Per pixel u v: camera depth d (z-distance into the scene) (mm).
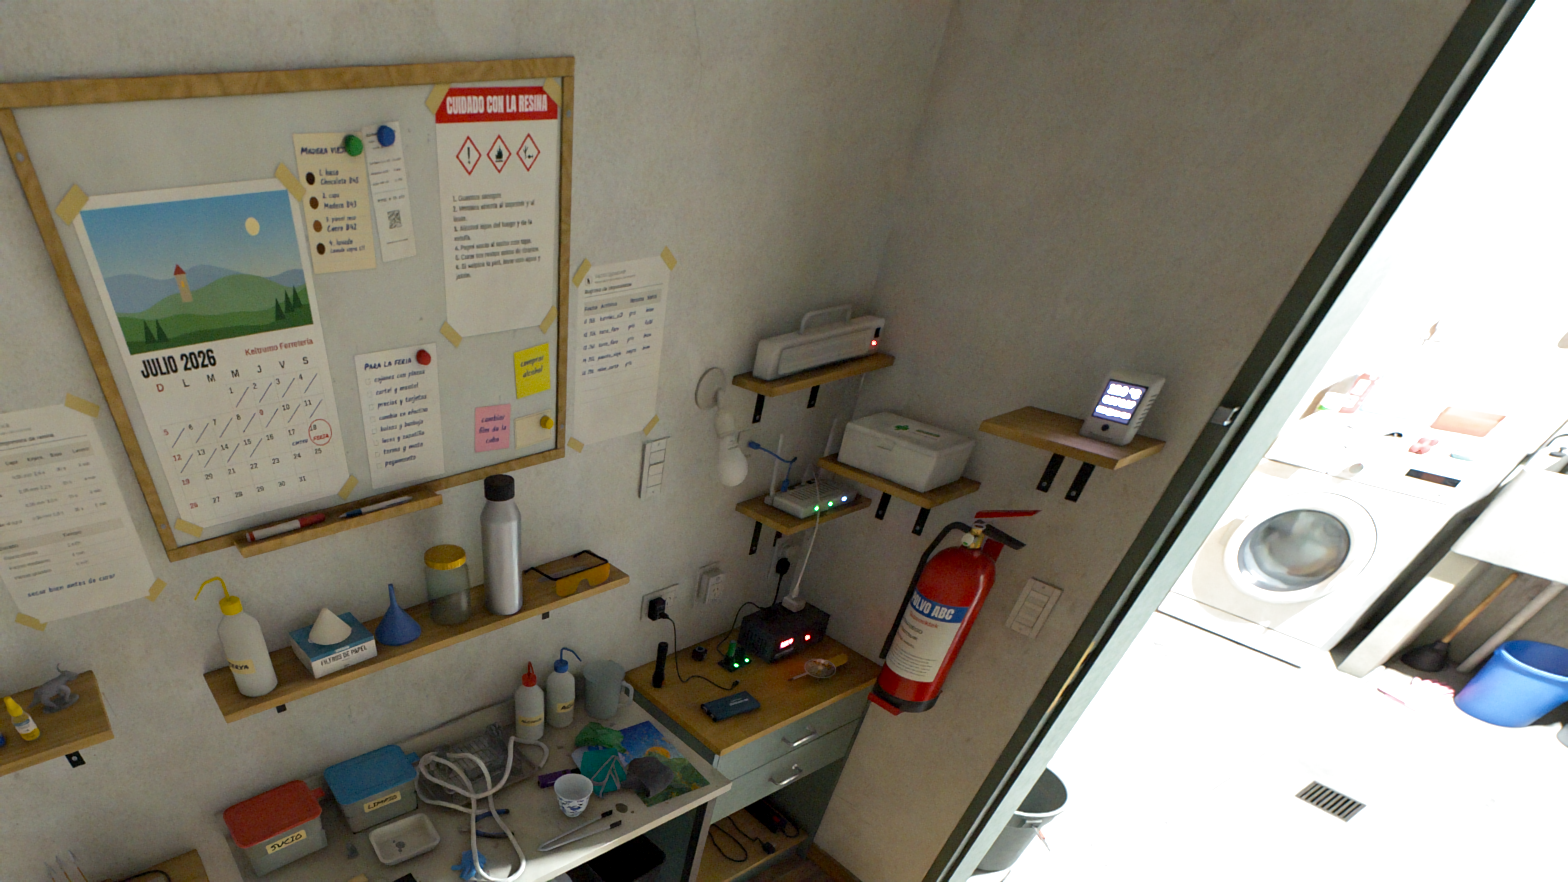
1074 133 1225
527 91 1045
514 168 1096
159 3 825
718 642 2060
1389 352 2975
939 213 1440
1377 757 2749
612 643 1886
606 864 2250
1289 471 2937
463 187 1077
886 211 1498
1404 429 2752
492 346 1244
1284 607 3106
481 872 1471
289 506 1235
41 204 863
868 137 1375
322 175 984
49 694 1146
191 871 1531
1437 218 2756
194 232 953
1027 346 1399
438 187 1062
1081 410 1364
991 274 1404
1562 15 939
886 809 2143
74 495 1074
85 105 836
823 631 1981
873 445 1589
